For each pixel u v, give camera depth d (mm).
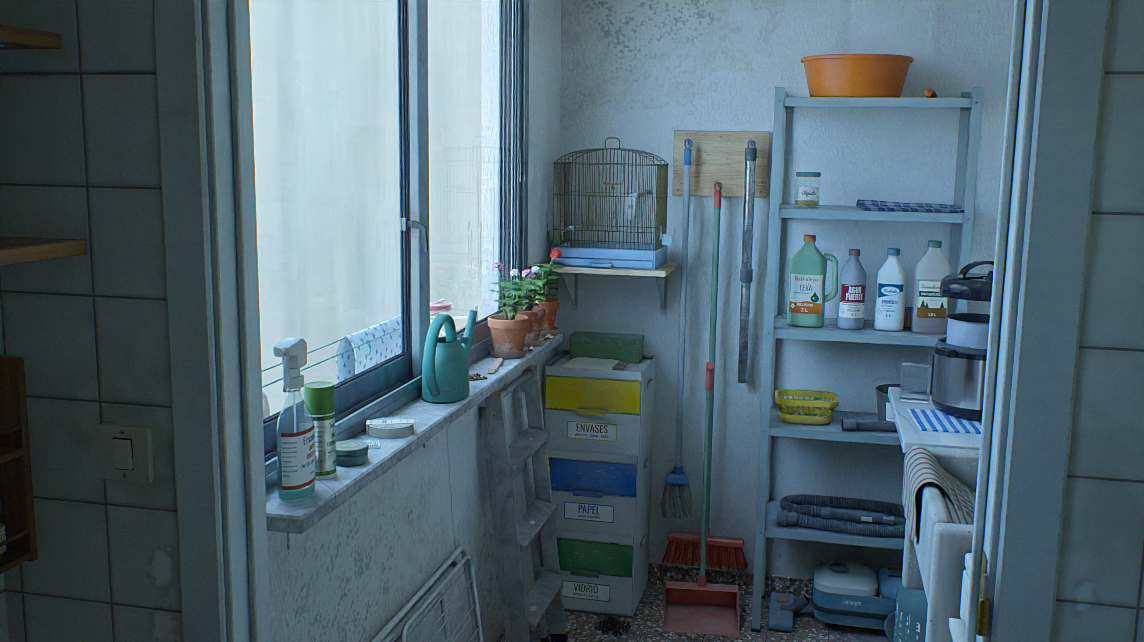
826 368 3636
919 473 2327
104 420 1493
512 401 3301
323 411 1844
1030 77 1157
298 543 1947
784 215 3296
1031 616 1233
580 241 3762
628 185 3417
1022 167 1172
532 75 3338
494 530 3016
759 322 3664
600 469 3536
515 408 3301
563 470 3566
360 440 2110
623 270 3433
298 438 1724
